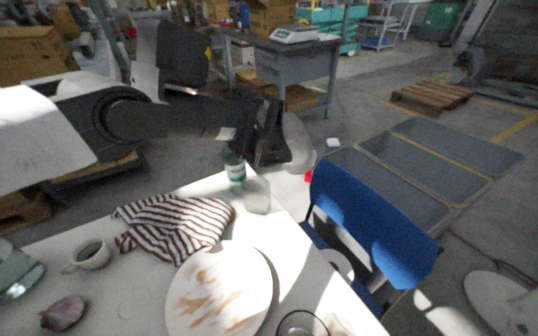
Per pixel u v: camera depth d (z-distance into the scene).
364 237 0.660
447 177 1.013
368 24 4.949
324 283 0.467
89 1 1.915
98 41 2.384
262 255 0.518
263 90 2.566
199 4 2.303
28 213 1.438
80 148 0.172
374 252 0.636
